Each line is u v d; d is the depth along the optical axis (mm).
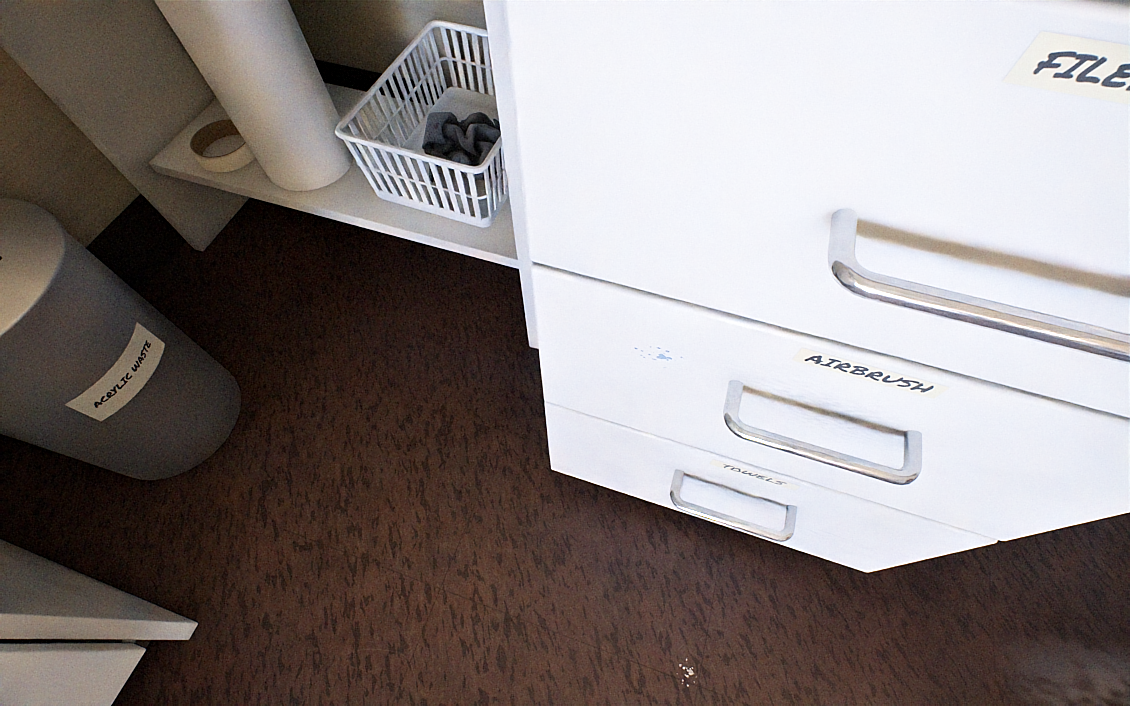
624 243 237
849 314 229
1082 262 173
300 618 591
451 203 687
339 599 600
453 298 808
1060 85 133
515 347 764
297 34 581
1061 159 148
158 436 600
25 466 678
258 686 559
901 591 603
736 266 226
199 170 723
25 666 394
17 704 396
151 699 554
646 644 577
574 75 175
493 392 729
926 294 166
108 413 533
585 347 331
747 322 260
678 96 169
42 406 482
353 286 820
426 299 807
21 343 435
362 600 600
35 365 453
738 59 154
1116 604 596
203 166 718
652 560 620
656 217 217
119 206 756
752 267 224
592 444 482
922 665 567
